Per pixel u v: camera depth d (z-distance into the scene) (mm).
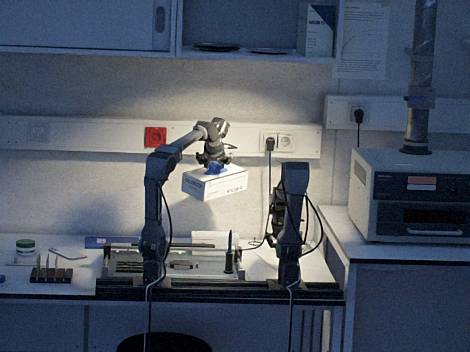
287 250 3955
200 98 4598
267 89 4609
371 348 4767
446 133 4693
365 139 4675
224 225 4703
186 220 4689
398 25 4595
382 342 4766
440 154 4398
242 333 4718
